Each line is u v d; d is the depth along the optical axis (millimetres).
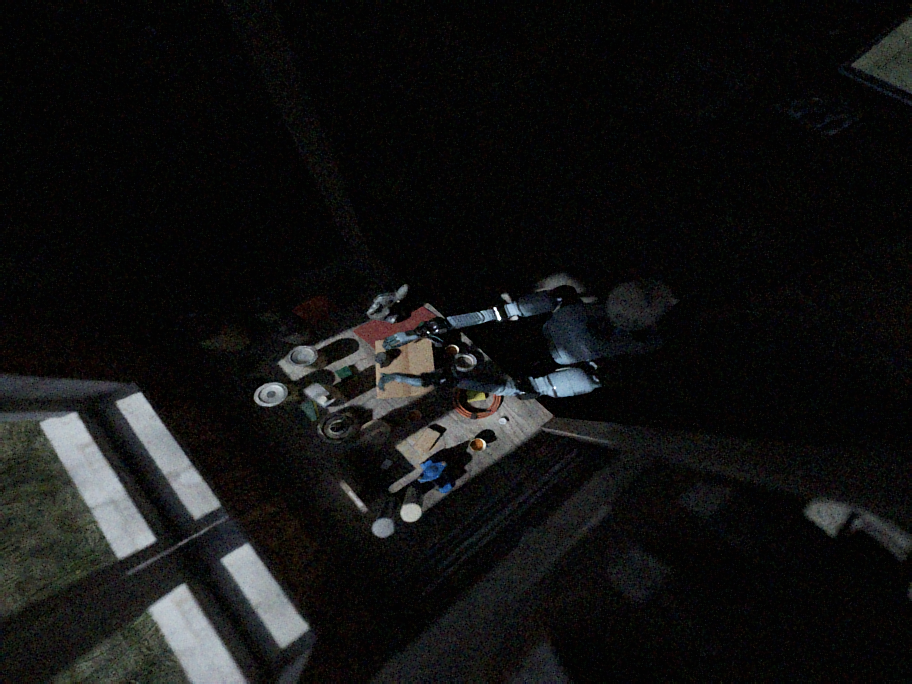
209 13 3920
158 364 993
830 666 438
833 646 449
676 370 2433
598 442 758
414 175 3056
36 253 785
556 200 3155
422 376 800
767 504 528
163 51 3323
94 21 3413
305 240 2543
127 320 1053
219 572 676
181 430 837
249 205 2632
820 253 1923
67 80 1707
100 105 1762
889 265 1891
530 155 3438
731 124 3594
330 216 2690
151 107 1962
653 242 3057
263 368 1110
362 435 979
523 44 4124
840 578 490
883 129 2870
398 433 1070
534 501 1011
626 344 910
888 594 1906
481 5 4281
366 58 3911
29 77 1791
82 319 876
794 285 1732
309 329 1198
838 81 2857
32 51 1850
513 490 1035
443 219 2841
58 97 1720
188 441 825
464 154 3300
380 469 1013
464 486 1022
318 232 2596
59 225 1202
